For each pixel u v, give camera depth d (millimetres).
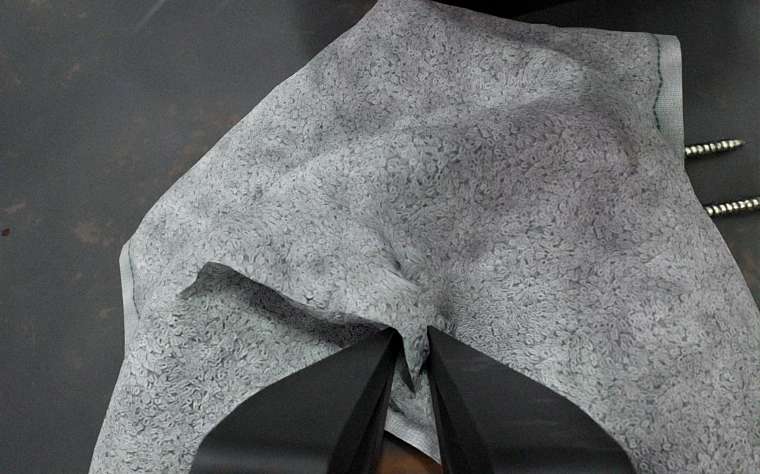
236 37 229
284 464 67
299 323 139
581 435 73
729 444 112
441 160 120
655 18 197
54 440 174
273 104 175
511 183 124
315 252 126
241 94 217
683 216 129
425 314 132
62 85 236
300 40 222
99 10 251
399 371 139
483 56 154
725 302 124
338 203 135
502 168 122
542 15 206
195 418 128
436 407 123
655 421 111
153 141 215
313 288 121
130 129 220
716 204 160
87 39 245
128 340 178
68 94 234
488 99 157
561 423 77
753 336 125
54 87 237
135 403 125
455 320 140
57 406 178
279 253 121
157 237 178
